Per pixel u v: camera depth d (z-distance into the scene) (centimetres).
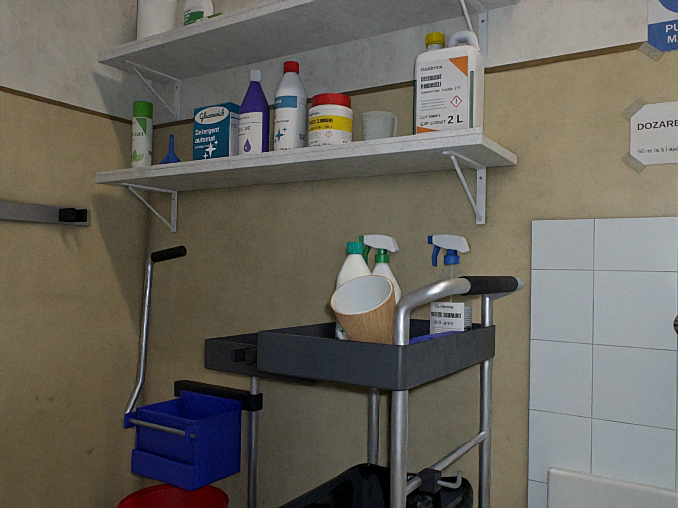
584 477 115.2
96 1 176.5
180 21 187.8
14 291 156.0
